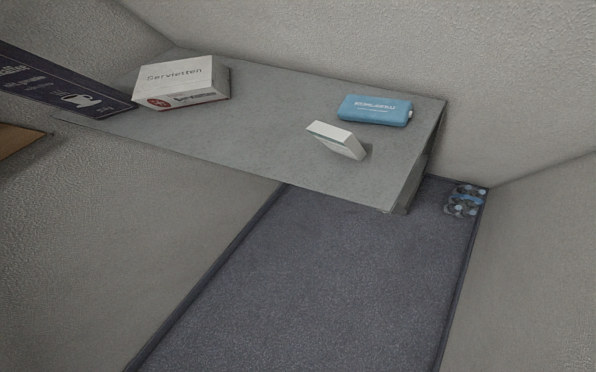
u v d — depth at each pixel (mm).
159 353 838
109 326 669
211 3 364
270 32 395
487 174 907
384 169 346
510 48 291
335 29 344
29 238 454
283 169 345
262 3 333
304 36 381
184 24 446
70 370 621
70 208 490
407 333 875
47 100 335
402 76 415
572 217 467
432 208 1152
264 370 815
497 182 989
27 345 518
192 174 710
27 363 531
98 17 419
